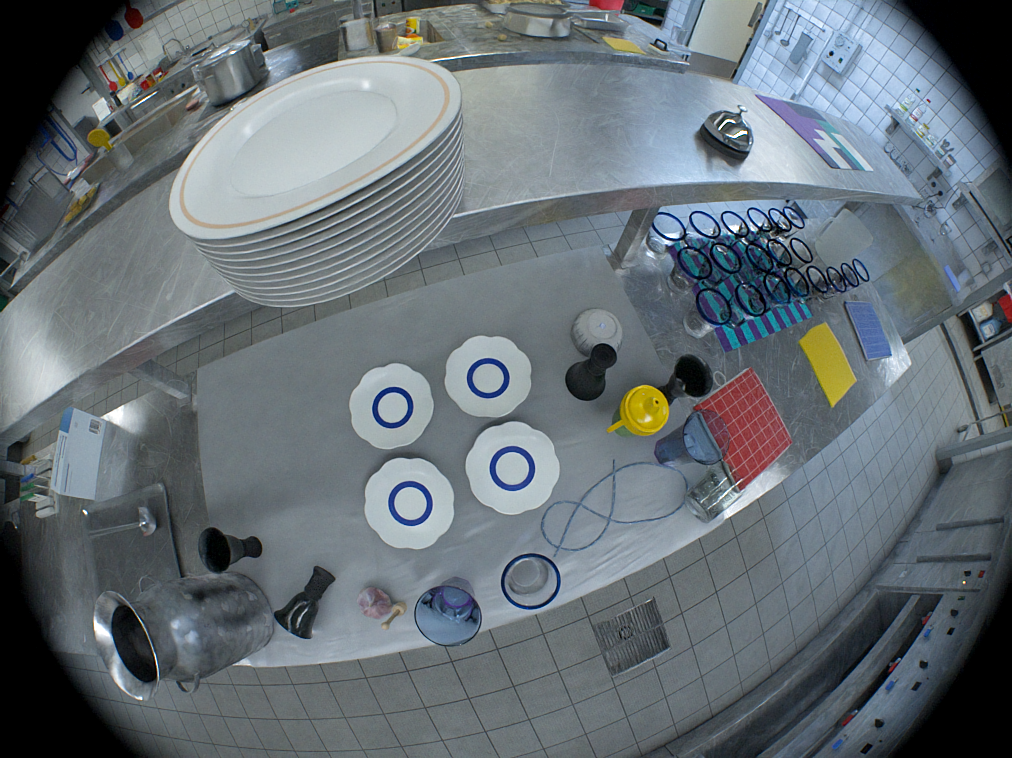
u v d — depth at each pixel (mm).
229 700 933
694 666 1191
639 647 1310
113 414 559
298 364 647
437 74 240
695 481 618
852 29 1085
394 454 604
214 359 1550
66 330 243
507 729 1069
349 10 1860
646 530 583
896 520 1440
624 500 601
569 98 411
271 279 216
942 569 806
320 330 675
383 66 252
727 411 660
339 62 255
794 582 1330
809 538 1414
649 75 478
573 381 650
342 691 1071
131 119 1787
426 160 216
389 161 192
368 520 536
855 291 854
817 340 756
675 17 2619
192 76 1554
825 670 983
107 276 275
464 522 573
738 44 2751
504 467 604
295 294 243
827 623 1229
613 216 2022
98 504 462
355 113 237
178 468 546
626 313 731
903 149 1284
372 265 242
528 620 1268
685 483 616
